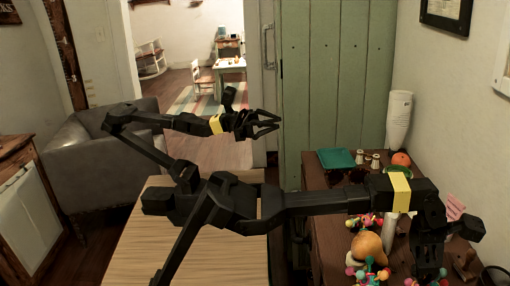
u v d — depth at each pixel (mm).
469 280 698
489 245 729
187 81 5256
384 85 1374
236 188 526
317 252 862
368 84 1369
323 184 1072
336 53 1290
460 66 812
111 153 1697
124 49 2184
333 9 1192
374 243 719
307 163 1187
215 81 4064
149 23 5592
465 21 723
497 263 692
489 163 724
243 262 899
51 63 2171
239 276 856
